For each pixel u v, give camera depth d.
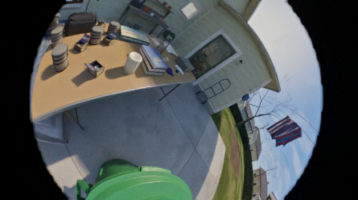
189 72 1.085
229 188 1.585
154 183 0.208
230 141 3.699
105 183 0.105
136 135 0.905
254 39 1.428
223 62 2.302
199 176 1.190
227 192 1.385
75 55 0.152
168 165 0.965
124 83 0.338
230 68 2.236
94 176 0.280
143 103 1.213
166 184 0.232
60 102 0.084
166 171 0.303
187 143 1.463
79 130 0.407
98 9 0.463
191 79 1.002
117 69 0.334
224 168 2.017
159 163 0.900
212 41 2.296
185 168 1.115
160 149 1.034
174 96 1.881
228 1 1.278
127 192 0.123
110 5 0.581
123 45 0.425
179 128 1.515
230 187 1.681
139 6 0.917
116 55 0.356
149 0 0.978
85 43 0.176
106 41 0.298
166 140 1.185
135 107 1.083
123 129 0.821
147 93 1.360
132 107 1.048
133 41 0.500
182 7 1.513
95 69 0.209
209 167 1.533
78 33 0.142
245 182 3.344
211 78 2.666
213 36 2.199
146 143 0.944
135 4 0.824
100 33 0.223
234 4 1.386
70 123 0.339
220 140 2.725
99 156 0.459
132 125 0.932
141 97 1.234
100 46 0.282
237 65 2.073
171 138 1.271
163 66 0.495
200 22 2.240
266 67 1.480
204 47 2.512
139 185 0.169
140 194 0.144
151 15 1.205
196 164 1.325
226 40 2.027
